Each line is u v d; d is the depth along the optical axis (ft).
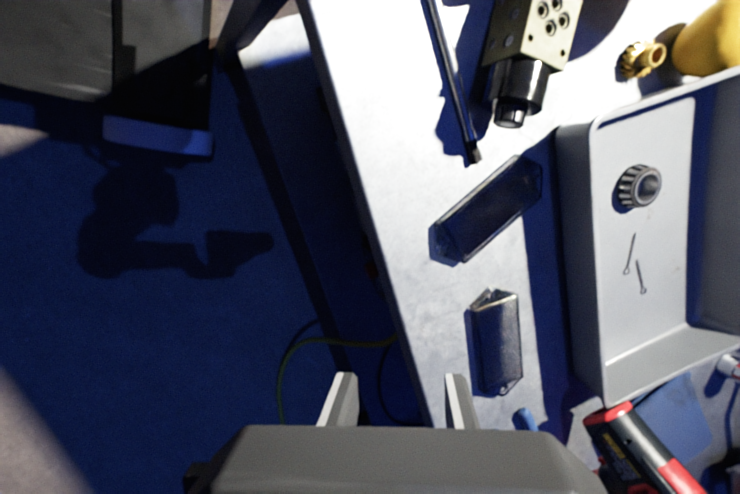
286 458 0.403
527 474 0.371
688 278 1.754
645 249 1.628
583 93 1.364
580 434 1.793
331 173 3.099
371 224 1.235
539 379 1.627
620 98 1.420
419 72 1.159
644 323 1.735
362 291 3.437
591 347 1.511
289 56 2.808
